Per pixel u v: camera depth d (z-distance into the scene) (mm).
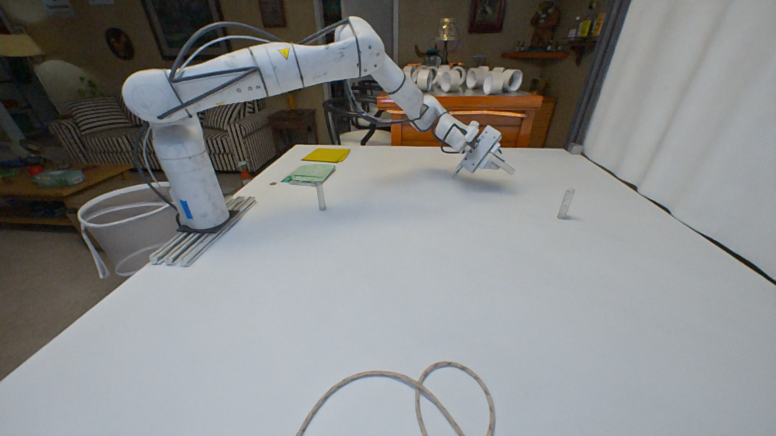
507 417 347
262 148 3370
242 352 428
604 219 733
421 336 446
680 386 375
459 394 371
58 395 378
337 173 1032
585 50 2445
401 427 340
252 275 573
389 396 370
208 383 389
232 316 486
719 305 489
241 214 774
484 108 1249
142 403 368
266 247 653
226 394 376
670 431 332
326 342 440
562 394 369
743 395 364
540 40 3116
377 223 734
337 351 426
